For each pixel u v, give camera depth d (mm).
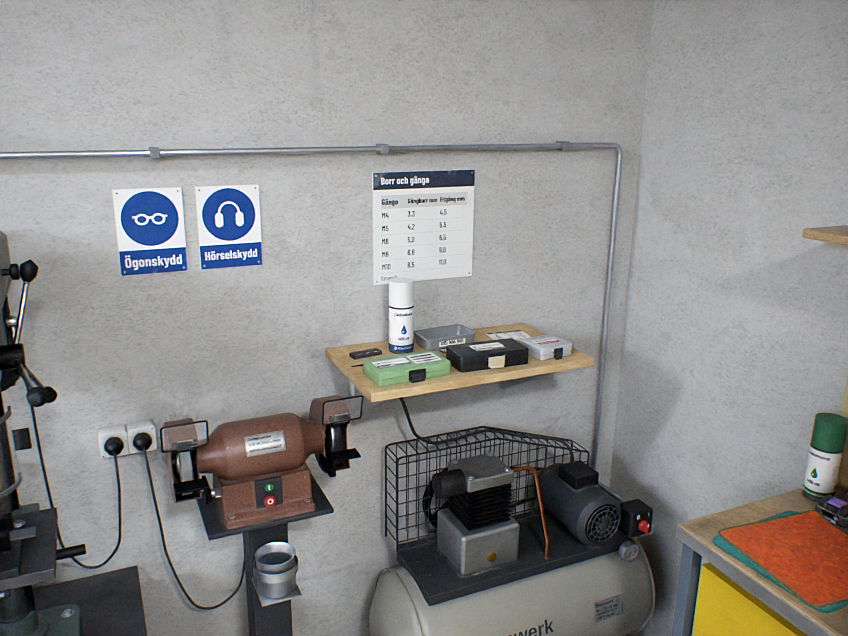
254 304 1862
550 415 2364
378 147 1852
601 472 2525
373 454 2124
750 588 1401
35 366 1685
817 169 1708
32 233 1612
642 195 2251
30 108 1550
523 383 2284
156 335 1780
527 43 1990
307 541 2107
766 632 1424
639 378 2354
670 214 2152
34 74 1537
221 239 1782
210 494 1531
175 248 1743
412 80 1882
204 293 1802
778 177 1805
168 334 1791
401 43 1845
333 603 2201
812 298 1756
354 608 2238
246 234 1804
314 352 1964
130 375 1779
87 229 1656
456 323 2126
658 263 2219
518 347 1862
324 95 1799
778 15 1757
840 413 1721
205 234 1763
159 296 1759
